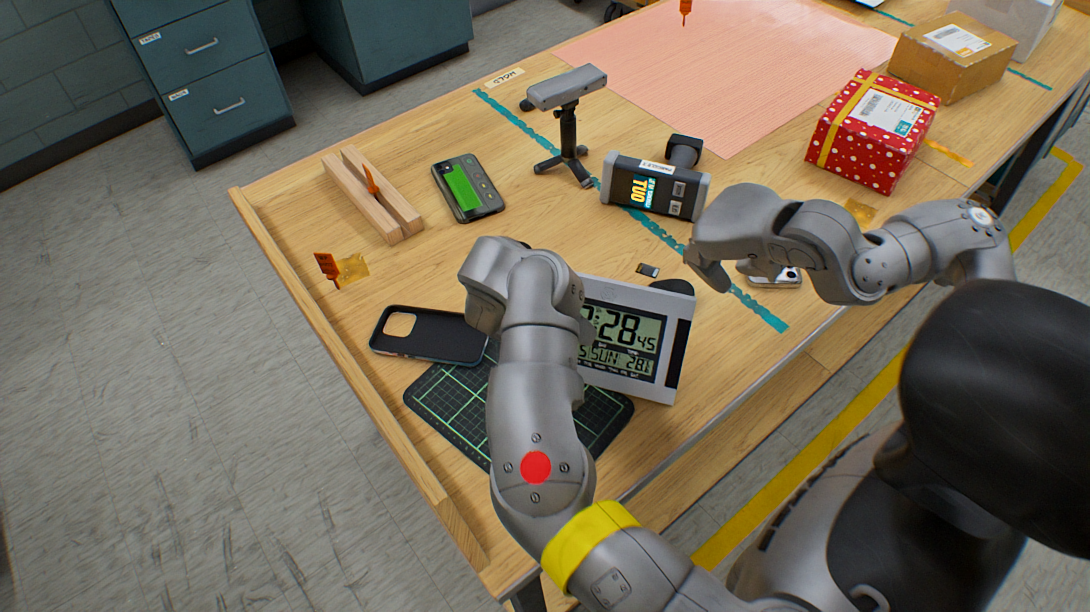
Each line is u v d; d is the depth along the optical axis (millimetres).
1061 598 1265
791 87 1164
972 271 523
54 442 1664
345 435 1661
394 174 1046
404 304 856
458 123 1135
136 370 1826
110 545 1465
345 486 1564
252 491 1561
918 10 1369
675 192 906
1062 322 245
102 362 1850
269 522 1505
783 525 428
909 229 531
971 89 1119
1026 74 1184
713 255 601
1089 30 1315
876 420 1613
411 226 933
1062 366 231
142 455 1635
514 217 962
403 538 1471
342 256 923
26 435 1680
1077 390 225
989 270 510
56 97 2418
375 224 940
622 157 929
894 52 1161
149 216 2299
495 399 423
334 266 839
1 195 2457
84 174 2509
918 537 339
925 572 337
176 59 2096
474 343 802
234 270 2087
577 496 394
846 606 346
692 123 1100
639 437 710
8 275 2128
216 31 2130
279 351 1855
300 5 2843
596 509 393
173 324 1941
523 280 457
